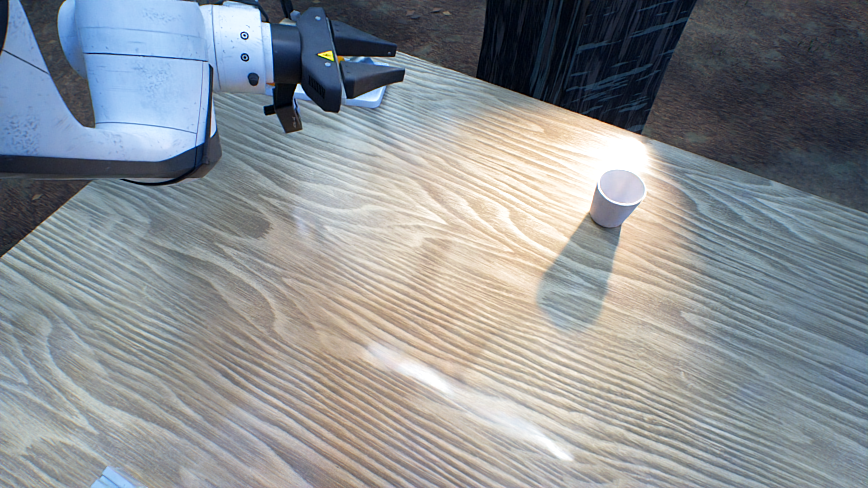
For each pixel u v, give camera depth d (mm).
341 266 802
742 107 2071
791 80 2166
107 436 658
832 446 650
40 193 1820
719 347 726
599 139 959
